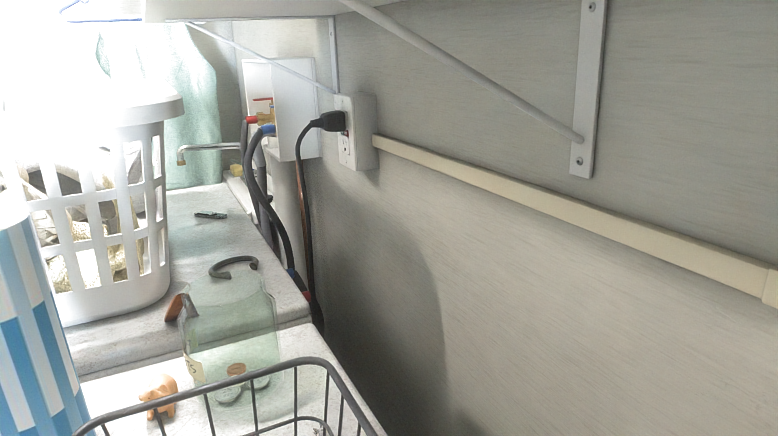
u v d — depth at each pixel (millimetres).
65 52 1542
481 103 510
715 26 288
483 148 521
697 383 340
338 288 1096
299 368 491
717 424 330
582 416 453
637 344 382
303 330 557
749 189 287
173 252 789
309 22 959
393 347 857
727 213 301
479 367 606
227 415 430
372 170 803
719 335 319
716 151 301
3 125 448
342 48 828
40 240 581
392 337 853
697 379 339
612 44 355
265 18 785
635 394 392
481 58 496
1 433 327
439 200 624
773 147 271
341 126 754
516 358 532
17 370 323
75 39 1544
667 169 334
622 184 369
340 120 751
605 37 359
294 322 616
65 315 565
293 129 989
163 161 591
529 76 439
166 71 1493
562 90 407
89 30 1554
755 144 279
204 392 329
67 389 359
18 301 318
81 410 374
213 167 1644
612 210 382
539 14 414
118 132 516
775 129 268
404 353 817
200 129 1603
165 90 625
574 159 402
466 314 613
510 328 533
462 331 629
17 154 480
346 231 977
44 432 343
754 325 297
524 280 497
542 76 425
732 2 276
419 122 635
